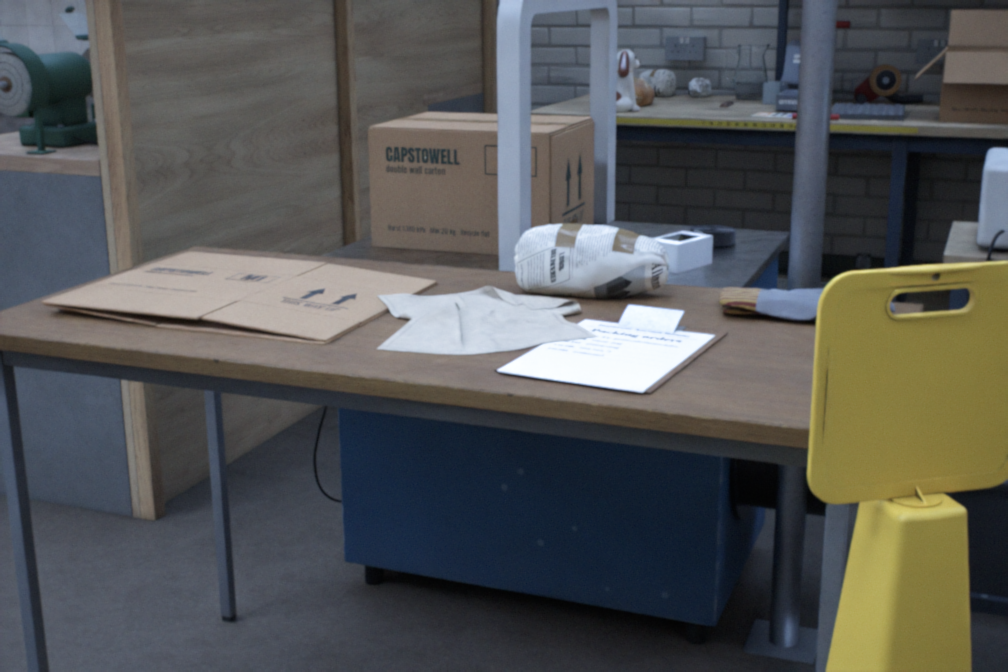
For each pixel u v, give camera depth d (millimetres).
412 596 2821
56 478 3308
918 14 4461
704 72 4785
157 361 1847
